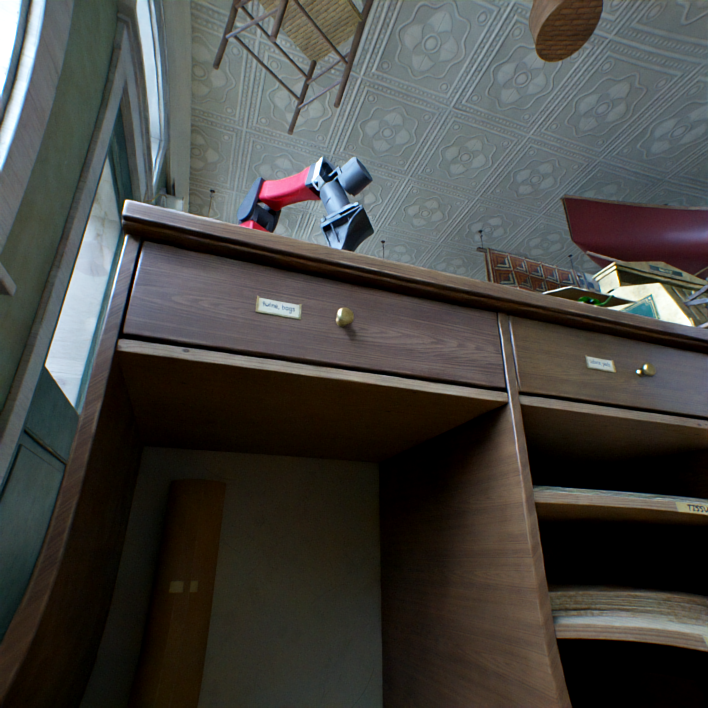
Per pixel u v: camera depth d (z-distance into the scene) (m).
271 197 1.194
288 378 0.677
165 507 1.053
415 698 0.925
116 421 0.676
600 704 0.889
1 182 0.925
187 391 0.732
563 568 1.340
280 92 2.847
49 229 1.225
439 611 0.884
